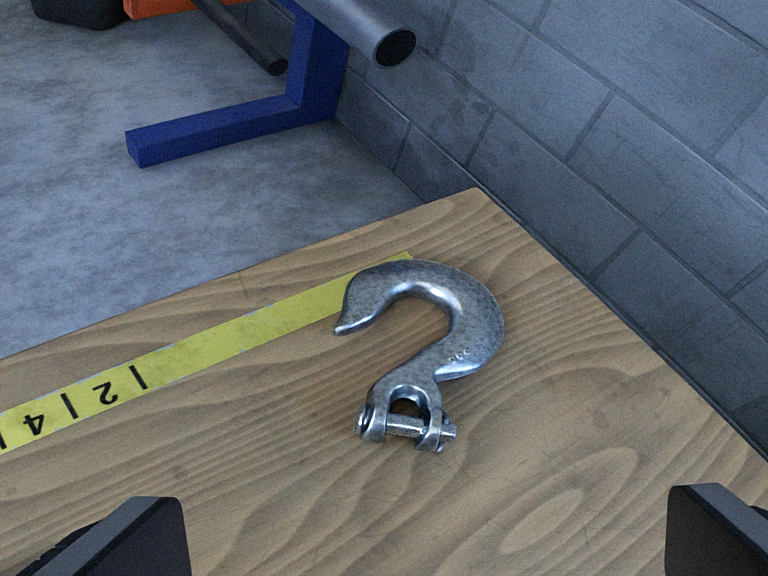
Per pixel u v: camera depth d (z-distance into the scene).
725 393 1.102
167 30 1.845
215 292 0.303
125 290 1.240
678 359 1.158
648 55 0.914
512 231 0.374
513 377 0.308
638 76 0.947
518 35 1.092
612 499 0.277
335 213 1.495
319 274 0.323
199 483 0.244
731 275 0.985
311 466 0.259
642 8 0.880
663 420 0.311
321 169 1.581
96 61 1.683
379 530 0.248
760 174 0.865
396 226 0.356
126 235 1.326
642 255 1.116
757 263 0.936
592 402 0.309
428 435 0.257
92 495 0.231
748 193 0.896
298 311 0.306
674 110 0.928
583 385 0.314
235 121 1.515
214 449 0.254
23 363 0.258
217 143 1.537
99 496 0.231
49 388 0.254
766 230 0.898
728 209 0.934
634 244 1.119
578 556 0.257
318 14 1.083
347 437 0.271
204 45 1.829
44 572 0.068
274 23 1.732
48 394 0.252
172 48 1.788
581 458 0.287
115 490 0.234
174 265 1.304
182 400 0.265
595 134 1.070
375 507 0.253
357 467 0.263
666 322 1.142
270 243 1.396
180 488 0.241
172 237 1.349
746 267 0.955
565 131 1.120
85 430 0.247
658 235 1.067
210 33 1.877
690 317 1.092
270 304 0.305
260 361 0.285
